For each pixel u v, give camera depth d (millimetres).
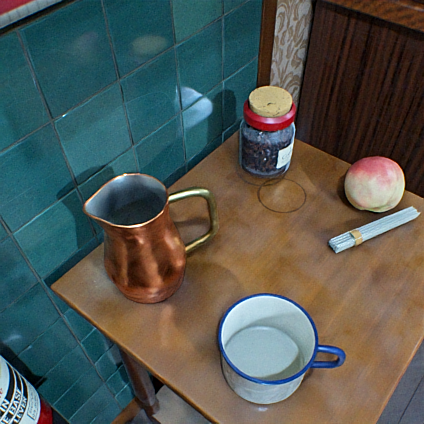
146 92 580
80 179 566
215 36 636
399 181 595
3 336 603
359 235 596
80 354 794
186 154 734
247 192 674
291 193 672
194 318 545
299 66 908
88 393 901
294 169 704
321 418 472
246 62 736
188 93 653
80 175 562
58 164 523
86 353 814
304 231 627
